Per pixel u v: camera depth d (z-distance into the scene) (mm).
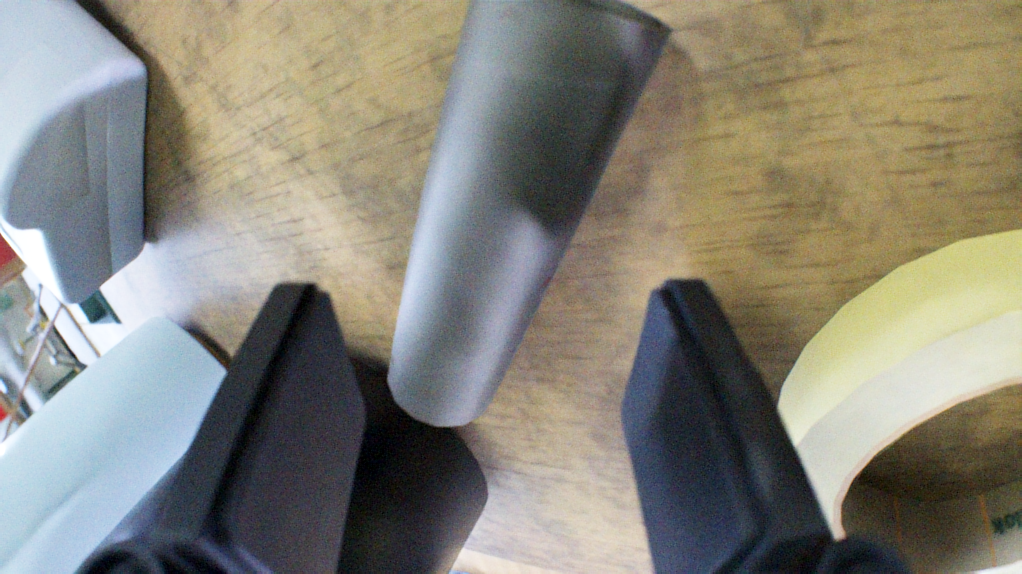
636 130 88
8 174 99
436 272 89
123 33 128
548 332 130
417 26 92
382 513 133
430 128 107
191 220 176
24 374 2934
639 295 111
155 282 232
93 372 196
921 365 64
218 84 125
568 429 152
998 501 90
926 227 72
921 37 55
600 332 122
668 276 105
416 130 108
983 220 66
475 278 86
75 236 149
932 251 74
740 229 91
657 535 59
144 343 214
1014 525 81
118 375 196
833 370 83
